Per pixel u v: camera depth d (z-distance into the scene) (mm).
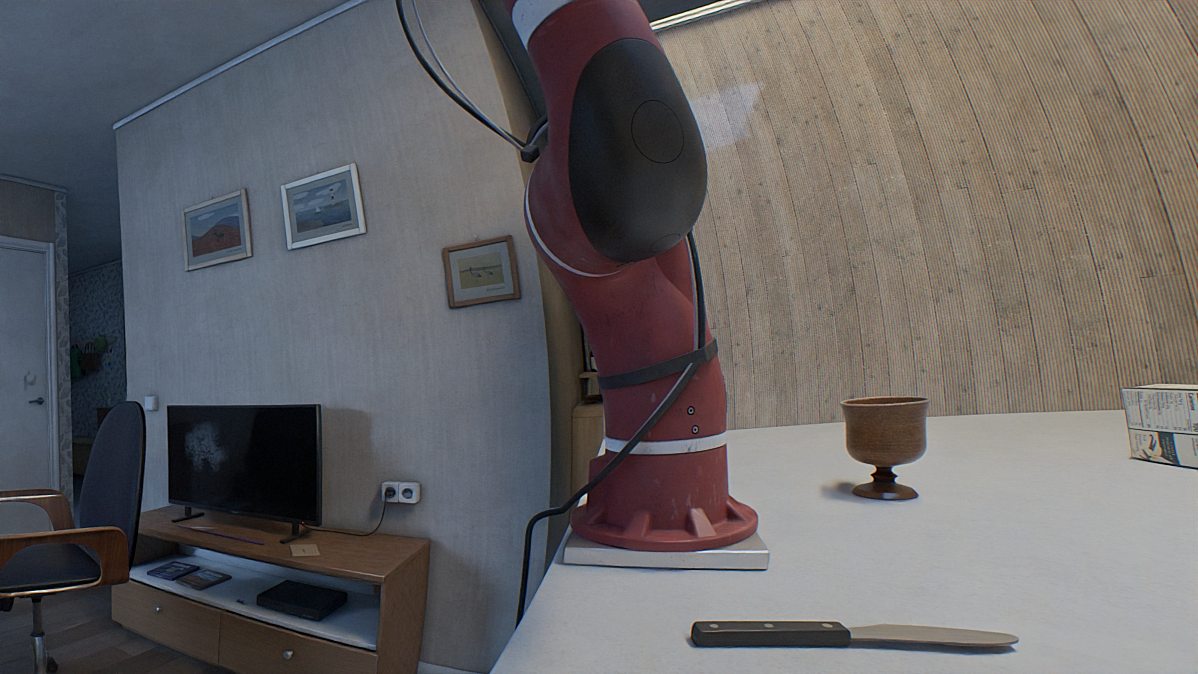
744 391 608
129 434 1659
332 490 1866
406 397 1664
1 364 3597
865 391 375
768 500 291
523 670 226
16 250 3764
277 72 2140
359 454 1792
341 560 1475
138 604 2083
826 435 386
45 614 2412
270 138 2176
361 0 1778
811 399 473
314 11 1922
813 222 472
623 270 353
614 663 192
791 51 462
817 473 289
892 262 333
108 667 1865
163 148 2709
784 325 534
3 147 3311
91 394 6728
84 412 6821
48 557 1620
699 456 279
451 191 1550
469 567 1401
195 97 2534
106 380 6511
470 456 1456
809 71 436
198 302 2484
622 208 255
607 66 239
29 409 3679
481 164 1458
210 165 2451
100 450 1850
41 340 3797
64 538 1383
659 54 217
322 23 1944
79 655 1977
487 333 1443
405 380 1672
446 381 1550
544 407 1272
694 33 652
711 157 667
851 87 367
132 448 1605
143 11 2008
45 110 2852
